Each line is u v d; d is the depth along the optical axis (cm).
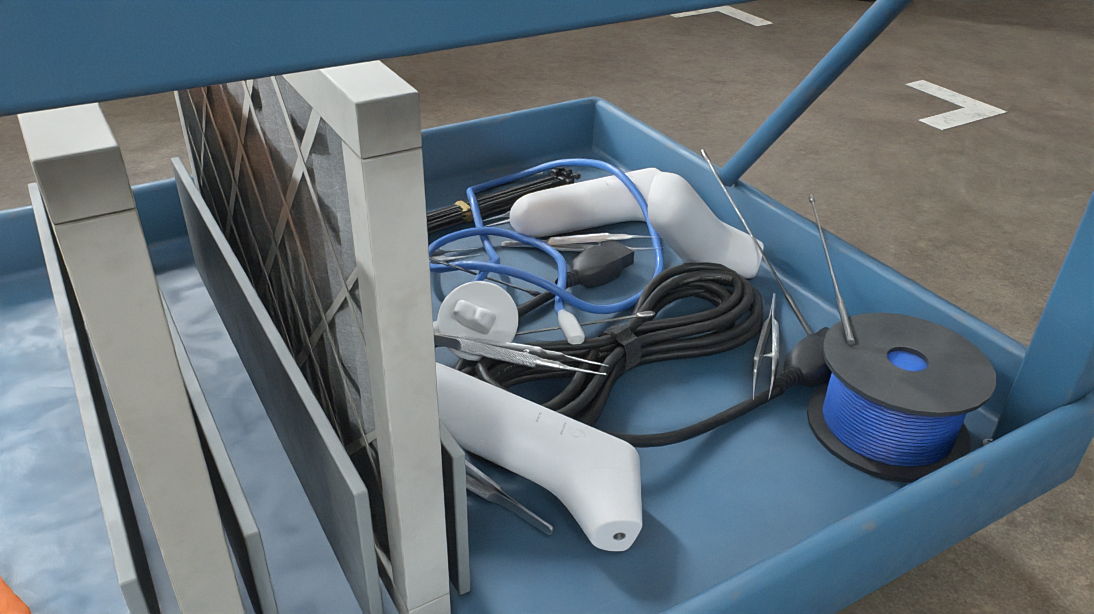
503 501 45.1
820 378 53.6
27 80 14.4
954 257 92.8
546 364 49.6
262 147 40.3
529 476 43.9
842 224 98.3
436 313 59.8
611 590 41.2
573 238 66.0
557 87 132.3
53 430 49.4
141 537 43.3
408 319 29.9
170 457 27.6
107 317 24.3
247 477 46.7
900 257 92.6
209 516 29.5
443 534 36.5
